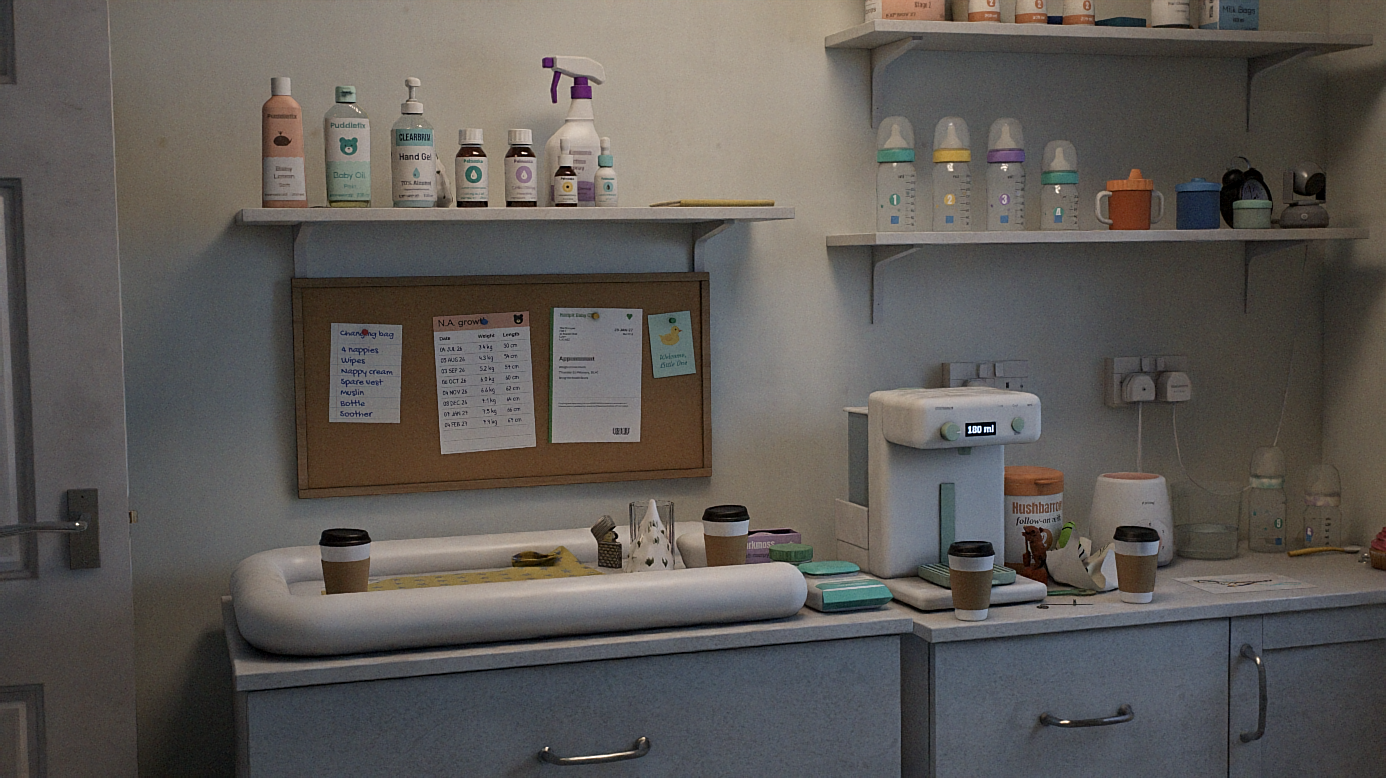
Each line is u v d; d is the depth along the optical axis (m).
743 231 2.675
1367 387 2.918
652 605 2.146
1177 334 2.930
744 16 2.651
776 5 2.666
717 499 2.693
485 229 2.549
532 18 2.549
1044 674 2.373
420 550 2.447
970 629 2.319
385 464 2.514
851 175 2.725
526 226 2.568
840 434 2.750
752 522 2.714
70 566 2.257
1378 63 2.864
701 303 2.645
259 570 2.238
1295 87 2.969
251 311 2.453
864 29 2.541
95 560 2.265
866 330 2.751
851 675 2.228
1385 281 2.866
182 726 2.464
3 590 2.242
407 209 2.314
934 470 2.512
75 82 2.222
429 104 2.511
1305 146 2.983
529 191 2.395
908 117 2.748
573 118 2.480
